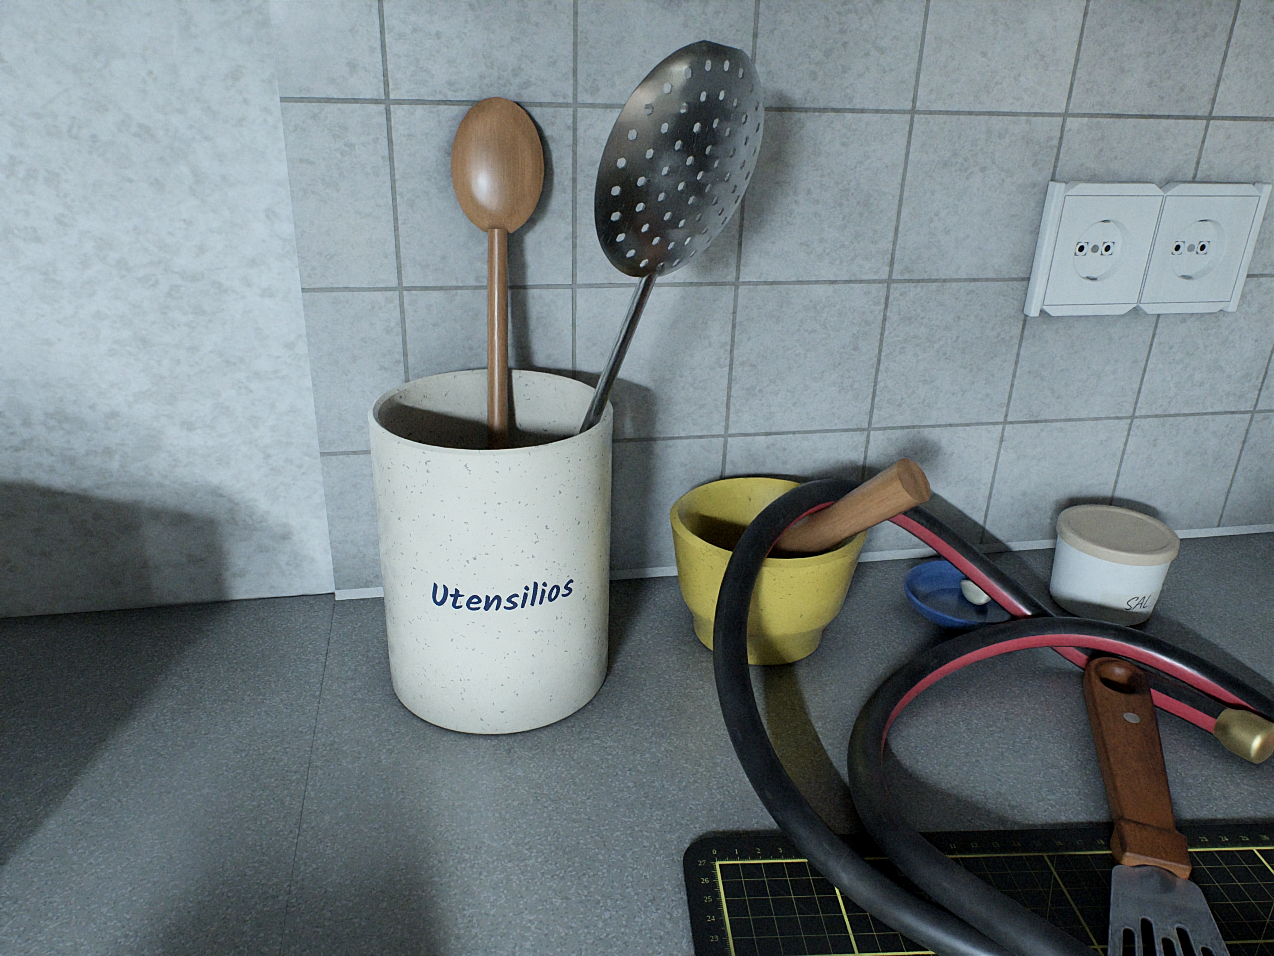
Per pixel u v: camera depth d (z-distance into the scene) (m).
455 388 0.551
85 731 0.507
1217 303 0.660
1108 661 0.552
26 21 0.481
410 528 0.473
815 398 0.641
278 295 0.557
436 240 0.553
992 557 0.711
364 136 0.524
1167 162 0.620
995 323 0.644
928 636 0.613
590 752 0.504
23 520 0.582
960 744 0.519
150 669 0.557
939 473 0.684
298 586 0.635
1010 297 0.638
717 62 0.398
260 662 0.566
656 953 0.395
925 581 0.659
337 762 0.492
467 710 0.507
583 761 0.498
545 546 0.476
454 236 0.554
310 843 0.442
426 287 0.563
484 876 0.428
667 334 0.603
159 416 0.572
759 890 0.422
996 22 0.563
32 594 0.602
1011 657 0.595
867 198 0.592
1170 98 0.603
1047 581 0.681
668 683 0.560
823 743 0.516
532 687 0.506
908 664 0.553
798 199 0.584
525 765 0.494
